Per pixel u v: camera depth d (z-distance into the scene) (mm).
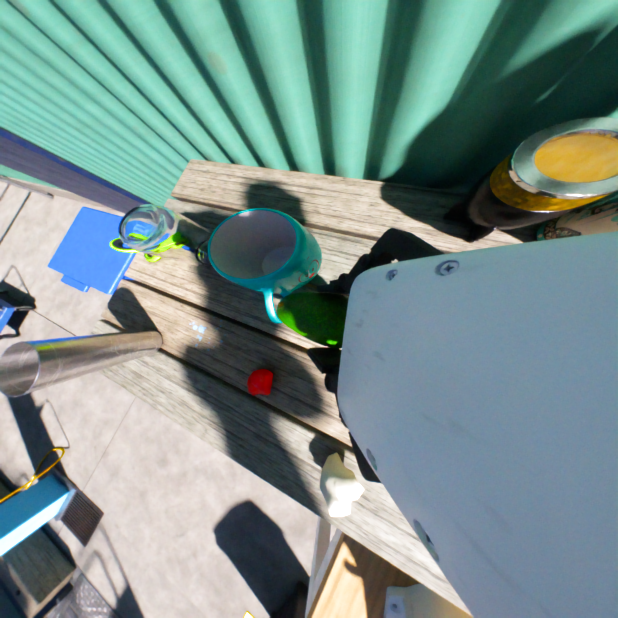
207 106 235
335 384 95
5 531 1006
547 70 122
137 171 542
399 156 219
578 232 162
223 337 269
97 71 230
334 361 120
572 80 127
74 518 1203
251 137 258
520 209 140
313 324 128
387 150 215
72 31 196
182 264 308
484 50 125
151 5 155
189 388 269
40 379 171
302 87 182
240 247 212
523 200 133
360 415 59
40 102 336
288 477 220
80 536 1171
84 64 223
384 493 196
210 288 288
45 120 409
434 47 125
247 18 139
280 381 240
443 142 192
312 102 196
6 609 1257
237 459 237
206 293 288
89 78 253
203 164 333
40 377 171
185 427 261
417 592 277
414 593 278
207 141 309
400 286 52
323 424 220
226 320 276
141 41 176
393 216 239
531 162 124
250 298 269
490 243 209
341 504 170
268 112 223
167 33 172
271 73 170
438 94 154
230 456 240
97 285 575
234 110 222
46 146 568
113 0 152
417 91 151
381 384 51
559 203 125
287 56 159
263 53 157
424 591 276
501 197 142
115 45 193
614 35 106
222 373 261
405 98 158
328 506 173
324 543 415
